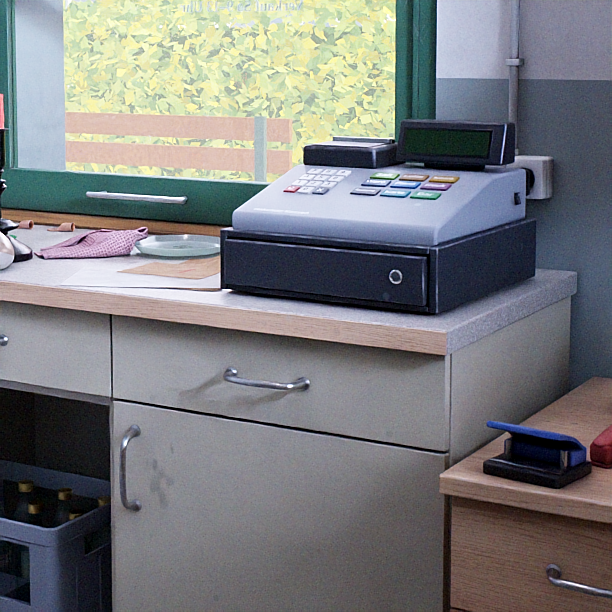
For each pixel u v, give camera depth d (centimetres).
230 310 240.7
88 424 329.9
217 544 250.0
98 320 259.6
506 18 271.7
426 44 282.2
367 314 232.6
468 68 276.7
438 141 255.3
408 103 286.6
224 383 246.1
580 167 266.6
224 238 250.7
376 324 226.3
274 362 240.4
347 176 257.3
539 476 206.4
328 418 235.7
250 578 246.9
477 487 209.2
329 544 237.8
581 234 267.7
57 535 275.9
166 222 320.1
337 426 235.0
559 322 263.2
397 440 229.3
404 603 231.3
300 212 245.8
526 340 250.3
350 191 250.5
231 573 248.9
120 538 261.4
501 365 241.6
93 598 286.6
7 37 340.8
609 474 211.1
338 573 237.4
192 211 316.8
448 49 278.6
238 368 244.3
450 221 233.2
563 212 269.2
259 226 248.5
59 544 276.4
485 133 250.6
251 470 244.8
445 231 232.0
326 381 235.3
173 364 251.5
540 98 269.6
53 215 334.9
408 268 229.7
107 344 259.0
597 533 202.1
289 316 234.7
